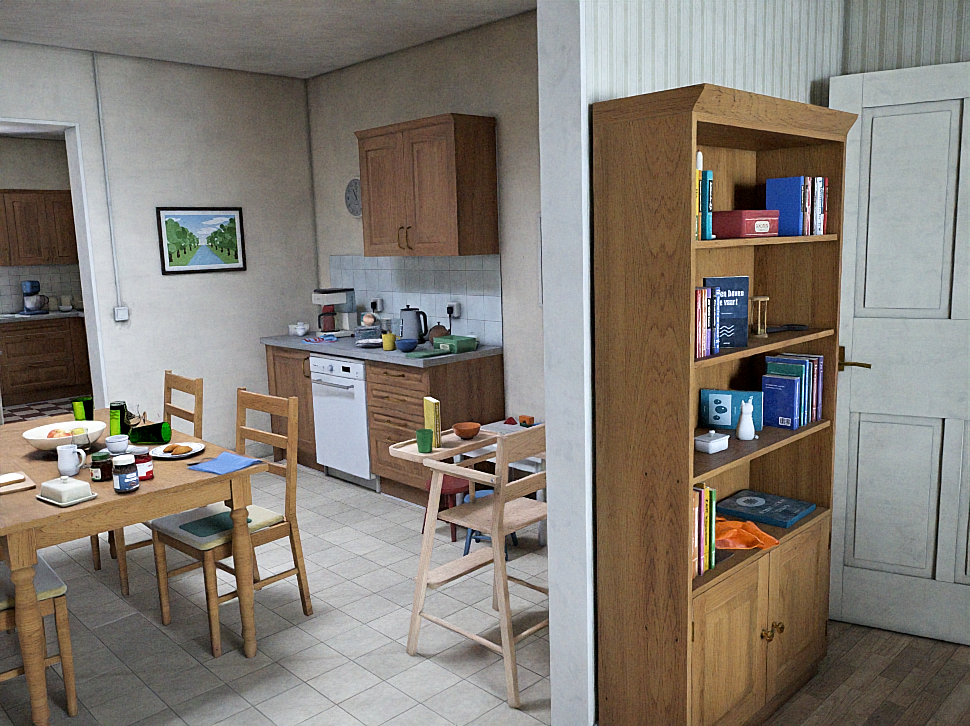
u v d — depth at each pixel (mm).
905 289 2889
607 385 2188
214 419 5616
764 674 2447
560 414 2286
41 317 8149
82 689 2865
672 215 1973
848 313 2987
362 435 4892
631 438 2152
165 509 2753
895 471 2996
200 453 3114
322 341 5242
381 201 4881
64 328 8346
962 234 2774
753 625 2382
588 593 2306
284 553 4063
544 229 2239
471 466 3007
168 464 2971
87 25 4286
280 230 5840
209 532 3092
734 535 2433
